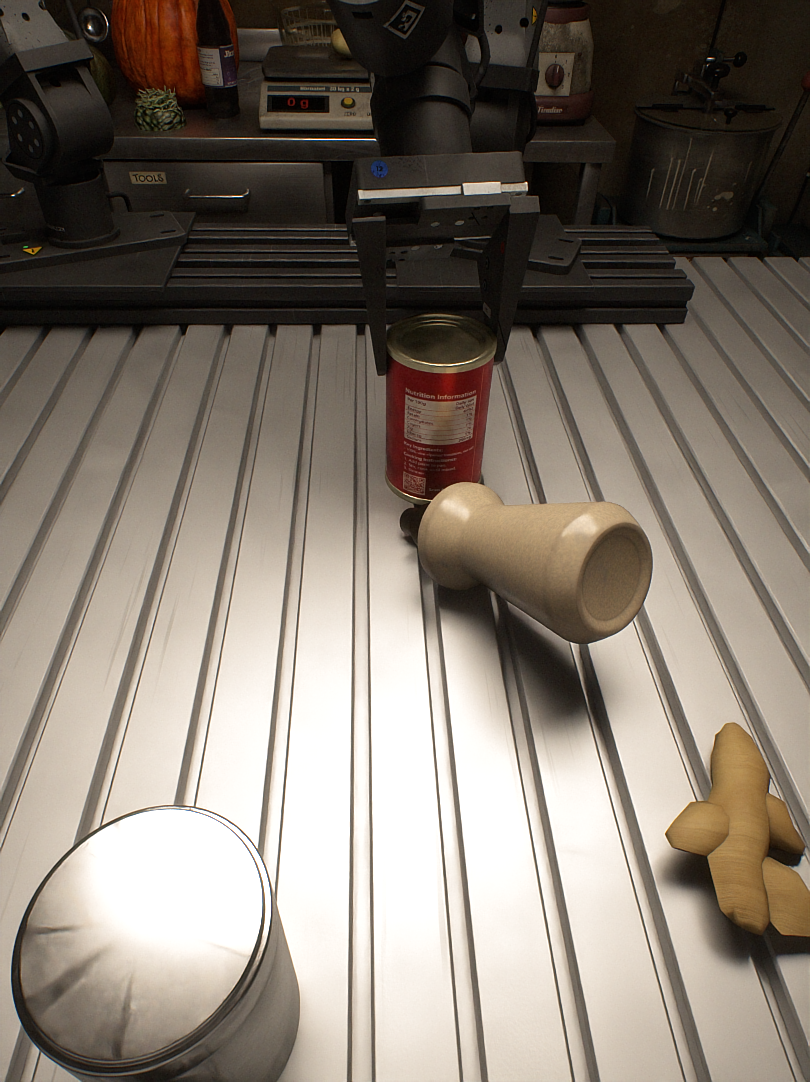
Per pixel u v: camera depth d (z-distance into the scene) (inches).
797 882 12.36
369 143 54.72
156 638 16.89
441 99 16.53
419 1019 11.51
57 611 17.42
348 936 12.36
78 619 17.86
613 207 71.63
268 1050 9.81
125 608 17.53
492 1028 11.44
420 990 11.80
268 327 28.03
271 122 53.96
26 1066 11.34
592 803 14.19
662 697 16.58
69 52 24.03
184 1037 7.72
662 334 29.04
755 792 13.41
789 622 17.68
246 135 54.41
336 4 14.23
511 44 23.62
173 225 29.33
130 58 55.85
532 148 55.55
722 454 22.61
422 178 16.24
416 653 16.75
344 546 19.26
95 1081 7.77
